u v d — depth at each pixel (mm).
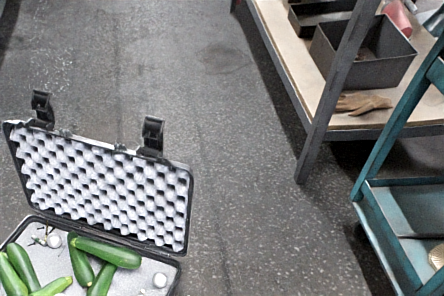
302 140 1642
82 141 893
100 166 943
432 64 902
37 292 958
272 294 1186
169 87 1886
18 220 1363
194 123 1712
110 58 2055
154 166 886
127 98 1827
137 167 917
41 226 1171
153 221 1018
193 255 1275
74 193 1063
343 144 1627
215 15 2374
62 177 1032
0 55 2064
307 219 1373
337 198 1436
